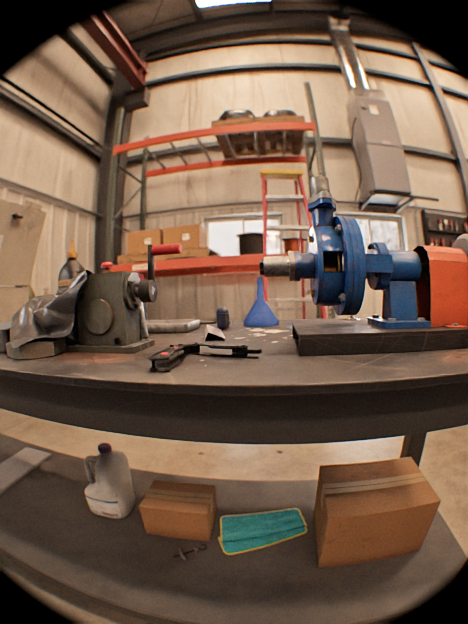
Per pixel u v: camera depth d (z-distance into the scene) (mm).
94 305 479
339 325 500
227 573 580
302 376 307
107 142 4317
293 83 4179
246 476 1477
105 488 765
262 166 4455
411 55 3504
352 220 418
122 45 2894
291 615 417
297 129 3067
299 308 2971
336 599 444
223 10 3562
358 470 738
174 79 4471
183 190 4666
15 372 335
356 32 3749
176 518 715
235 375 324
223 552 666
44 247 3200
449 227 3809
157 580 539
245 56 4213
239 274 4544
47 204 3150
